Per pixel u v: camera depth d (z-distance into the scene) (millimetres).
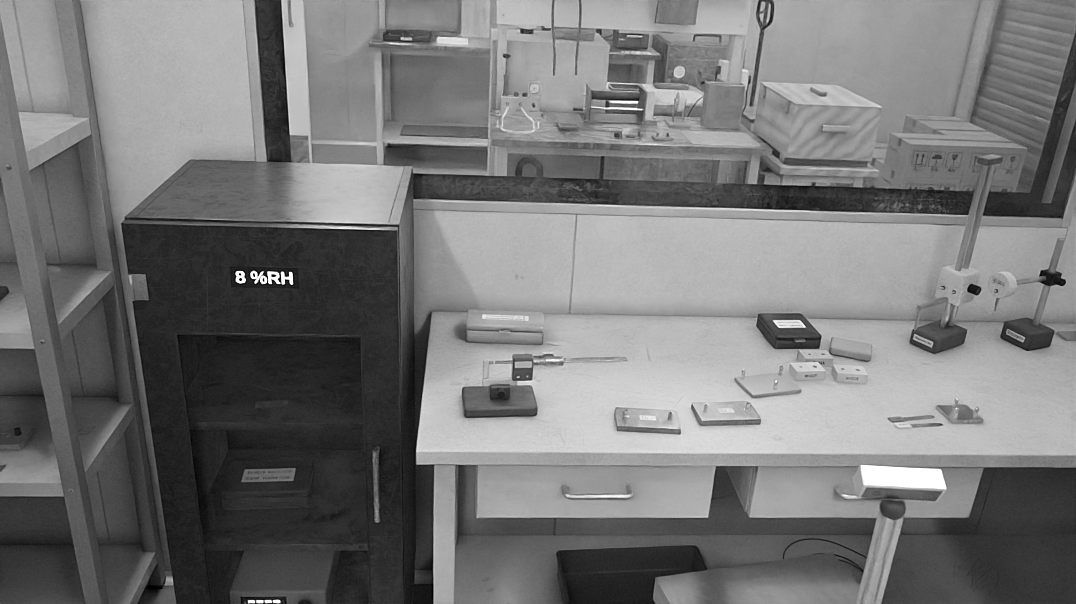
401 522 1860
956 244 2156
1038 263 2192
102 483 2262
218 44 1854
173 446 1749
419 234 2052
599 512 1688
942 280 2055
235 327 1656
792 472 1681
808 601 1632
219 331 1657
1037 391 1912
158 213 1606
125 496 2283
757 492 1694
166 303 1628
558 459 1609
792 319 2109
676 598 1621
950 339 2064
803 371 1893
